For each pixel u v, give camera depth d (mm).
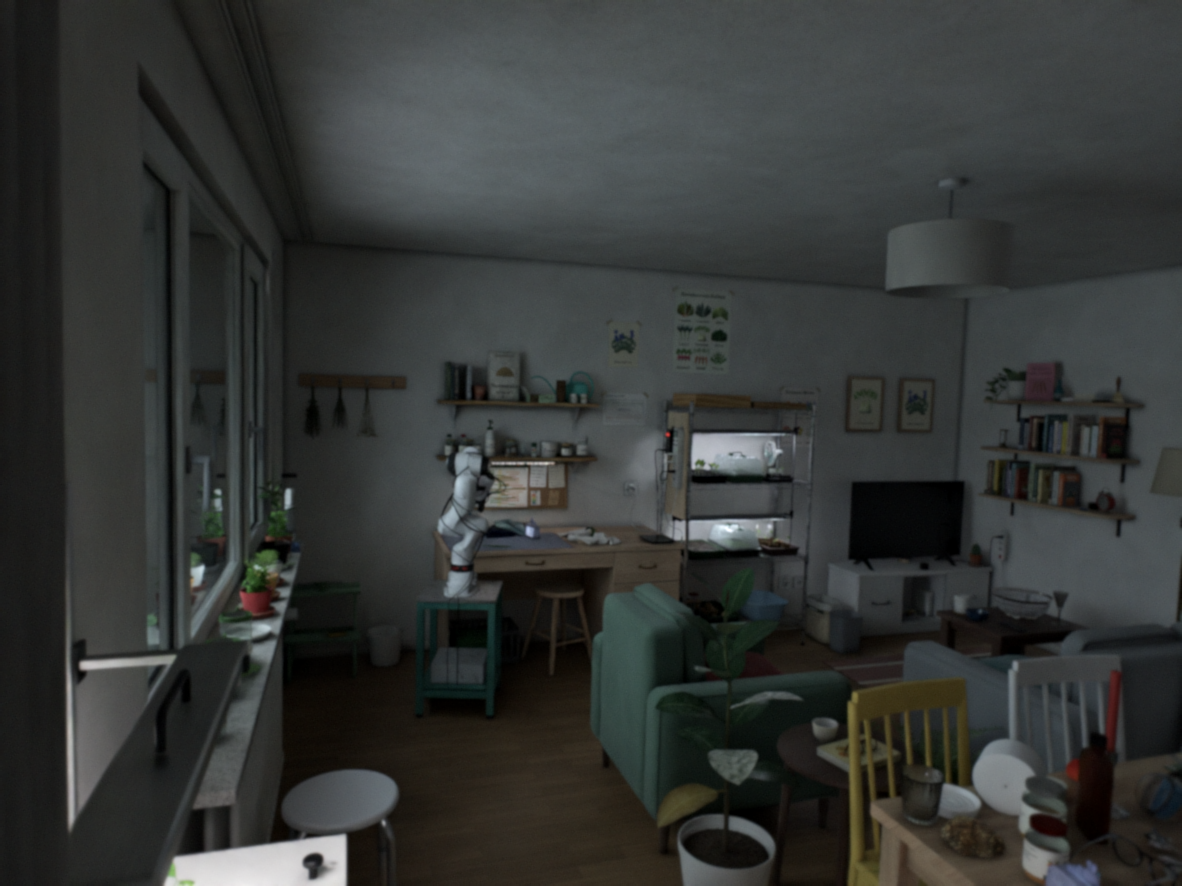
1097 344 4895
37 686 413
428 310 4734
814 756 2504
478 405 4869
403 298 4685
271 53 1916
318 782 2337
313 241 4489
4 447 369
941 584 5587
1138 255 4176
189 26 1781
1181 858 1566
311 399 4497
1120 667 2414
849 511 5752
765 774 2383
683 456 4852
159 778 677
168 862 577
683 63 1903
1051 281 5163
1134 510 4658
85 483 1121
